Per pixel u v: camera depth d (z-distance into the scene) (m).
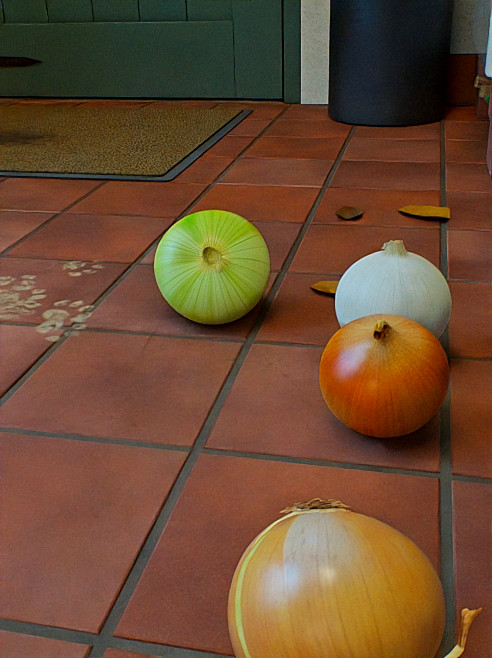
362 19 1.285
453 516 0.417
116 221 0.904
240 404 0.527
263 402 0.528
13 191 1.037
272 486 0.444
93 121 1.442
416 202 0.939
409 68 1.303
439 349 0.462
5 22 1.676
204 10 1.571
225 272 0.608
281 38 1.538
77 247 0.826
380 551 0.280
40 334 0.635
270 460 0.471
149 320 0.654
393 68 1.302
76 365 0.585
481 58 1.054
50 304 0.690
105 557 0.396
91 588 0.377
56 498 0.440
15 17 1.662
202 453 0.476
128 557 0.395
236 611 0.288
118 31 1.602
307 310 0.663
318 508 0.309
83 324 0.650
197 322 0.648
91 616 0.361
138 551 0.400
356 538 0.283
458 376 0.553
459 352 0.587
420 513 0.419
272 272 0.745
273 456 0.474
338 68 1.356
